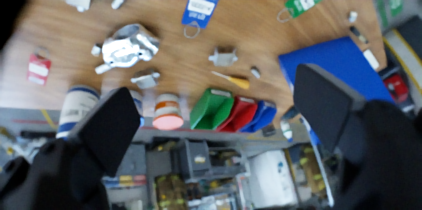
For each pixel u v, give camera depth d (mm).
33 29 186
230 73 521
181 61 427
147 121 2299
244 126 807
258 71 524
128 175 2525
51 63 278
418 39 1074
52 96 370
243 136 3902
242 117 774
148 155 3386
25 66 242
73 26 231
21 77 259
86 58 314
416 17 1028
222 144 4136
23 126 1420
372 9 314
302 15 344
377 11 1075
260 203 6019
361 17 345
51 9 177
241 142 4330
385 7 1015
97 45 289
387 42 1351
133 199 2837
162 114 501
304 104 67
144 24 294
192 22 322
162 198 2594
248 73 539
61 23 211
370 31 397
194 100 622
